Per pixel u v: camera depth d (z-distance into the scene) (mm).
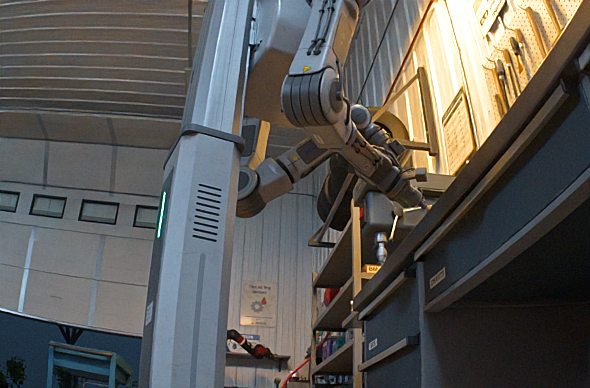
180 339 694
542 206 694
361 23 4937
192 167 821
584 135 592
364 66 4672
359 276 2484
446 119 2621
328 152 1163
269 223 6817
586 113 587
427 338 1104
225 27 1003
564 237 798
